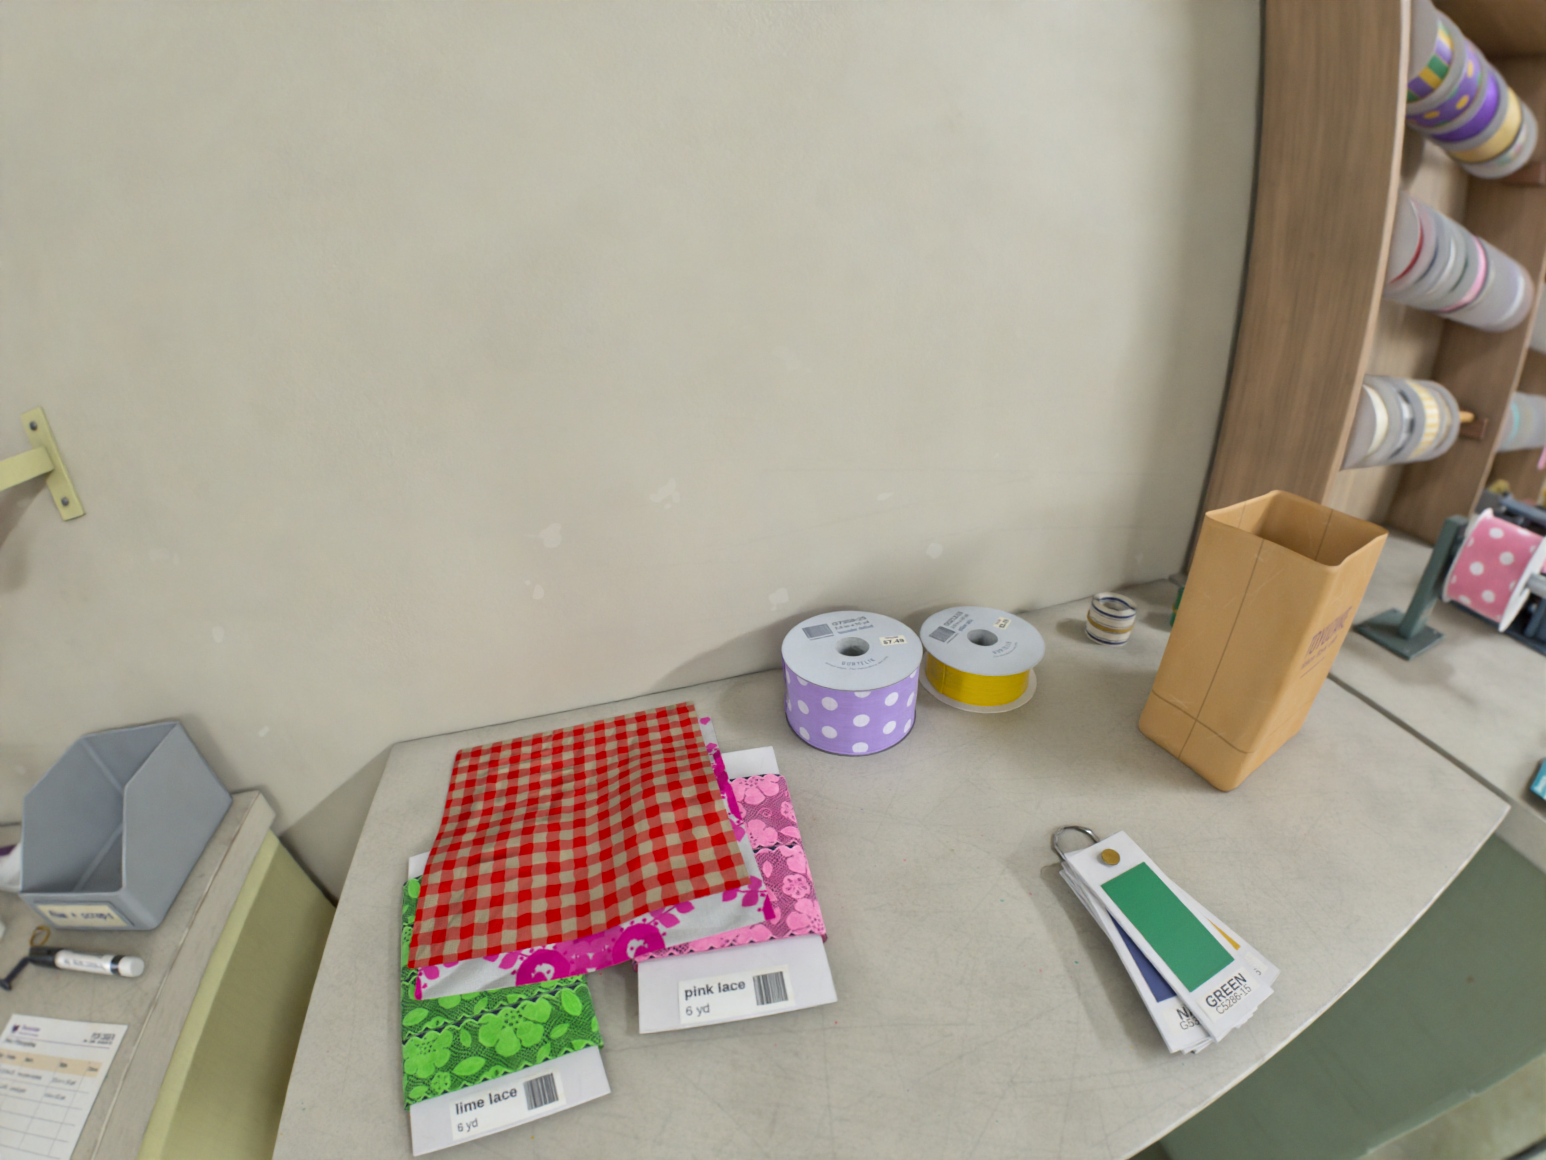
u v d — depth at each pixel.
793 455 0.452
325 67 0.237
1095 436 0.520
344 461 0.358
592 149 0.311
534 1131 0.215
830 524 0.490
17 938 0.265
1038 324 0.449
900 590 0.544
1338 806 0.324
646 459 0.422
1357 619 0.527
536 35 0.266
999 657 0.465
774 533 0.480
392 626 0.425
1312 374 0.430
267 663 0.405
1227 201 0.429
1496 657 0.428
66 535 0.303
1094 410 0.506
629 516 0.440
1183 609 0.364
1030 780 0.395
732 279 0.376
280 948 0.424
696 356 0.396
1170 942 0.256
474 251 0.322
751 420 0.430
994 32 0.321
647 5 0.272
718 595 0.494
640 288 0.363
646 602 0.479
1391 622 0.504
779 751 0.445
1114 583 0.626
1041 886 0.319
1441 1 0.309
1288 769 0.363
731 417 0.424
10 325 0.226
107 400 0.278
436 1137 0.202
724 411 0.421
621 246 0.347
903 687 0.417
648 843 0.347
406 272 0.315
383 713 0.458
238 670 0.400
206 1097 0.275
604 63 0.285
